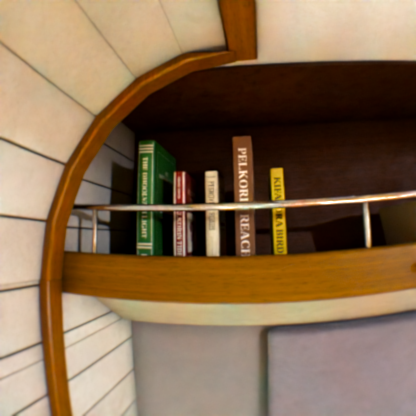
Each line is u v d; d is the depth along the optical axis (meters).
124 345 0.679
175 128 0.855
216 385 0.674
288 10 0.408
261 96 0.666
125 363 0.666
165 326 0.729
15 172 0.361
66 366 0.415
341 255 0.426
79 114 0.439
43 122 0.380
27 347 0.367
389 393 0.573
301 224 0.776
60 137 0.425
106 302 0.597
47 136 0.399
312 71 0.560
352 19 0.420
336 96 0.666
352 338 0.629
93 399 0.493
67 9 0.303
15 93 0.317
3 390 0.289
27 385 0.336
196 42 0.468
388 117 0.792
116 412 0.565
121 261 0.461
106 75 0.430
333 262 0.425
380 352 0.608
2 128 0.321
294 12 0.411
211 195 0.586
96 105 0.460
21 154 0.366
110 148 0.731
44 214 0.438
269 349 0.656
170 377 0.691
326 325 0.659
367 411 0.568
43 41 0.309
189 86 0.614
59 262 0.451
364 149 0.803
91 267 0.463
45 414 0.350
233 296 0.430
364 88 0.624
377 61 0.527
